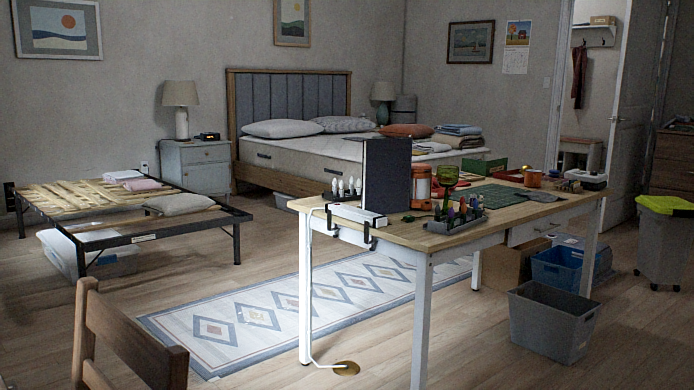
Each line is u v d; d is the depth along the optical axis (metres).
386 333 2.652
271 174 4.916
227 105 5.294
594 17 6.530
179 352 0.770
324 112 6.089
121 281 3.229
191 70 5.004
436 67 6.520
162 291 3.096
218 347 2.475
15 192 3.866
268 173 4.951
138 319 2.734
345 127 5.656
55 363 2.323
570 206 2.281
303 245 2.211
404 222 1.915
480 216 1.974
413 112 6.675
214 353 2.422
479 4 5.963
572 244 3.443
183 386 0.779
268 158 4.967
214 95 5.207
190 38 4.942
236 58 5.294
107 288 3.123
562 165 6.905
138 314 2.801
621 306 3.021
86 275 2.898
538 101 5.603
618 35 6.530
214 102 5.220
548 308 2.385
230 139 5.343
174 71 4.896
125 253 3.273
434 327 2.724
